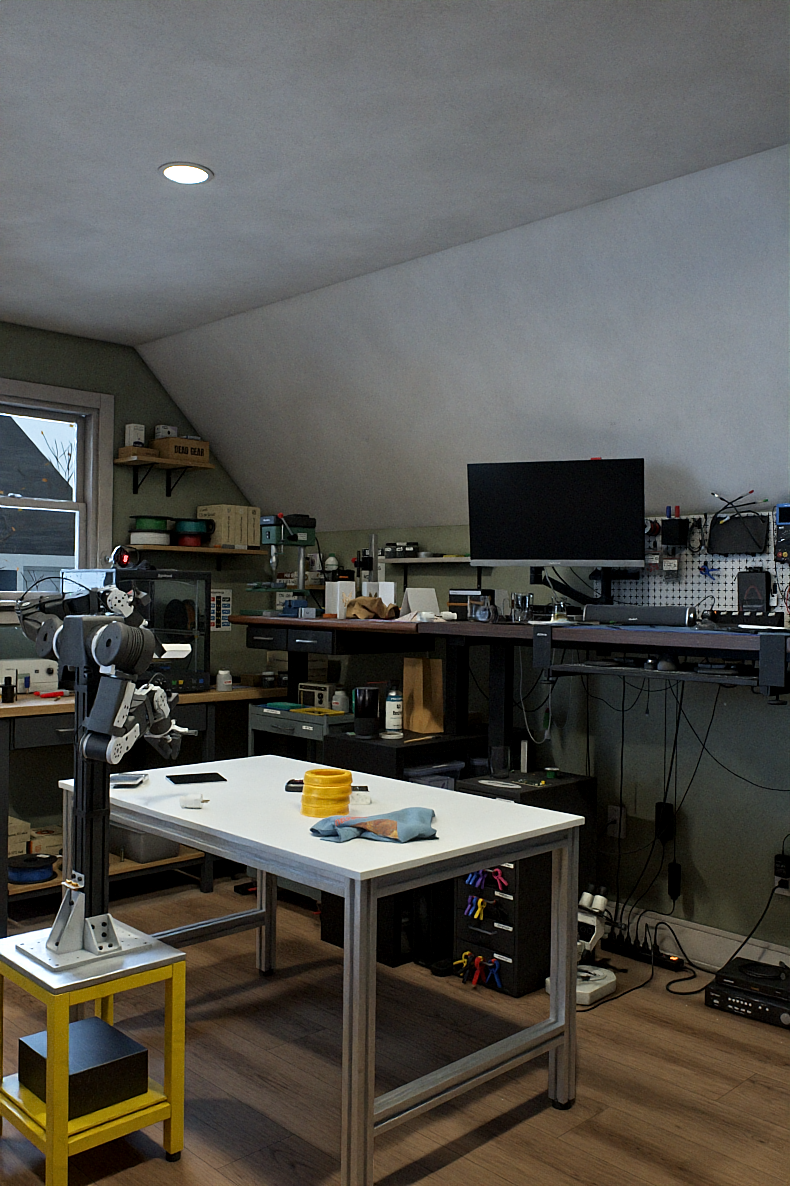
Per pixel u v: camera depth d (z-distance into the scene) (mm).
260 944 3483
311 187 2896
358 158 2697
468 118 2459
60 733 3928
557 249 3169
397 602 4752
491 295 3444
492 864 2377
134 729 2274
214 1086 2690
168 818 2577
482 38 2101
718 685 3597
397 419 4185
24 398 4478
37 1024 3055
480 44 2125
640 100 2355
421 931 3586
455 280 3481
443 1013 3183
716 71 2218
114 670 2219
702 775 3637
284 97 2367
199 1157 2350
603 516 3495
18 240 3369
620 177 2794
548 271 3247
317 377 4266
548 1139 2450
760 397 3162
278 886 4512
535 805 3359
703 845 3630
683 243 2923
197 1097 2630
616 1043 2984
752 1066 2845
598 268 3139
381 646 4116
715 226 2833
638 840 3820
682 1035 3044
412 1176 2286
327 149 2644
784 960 3398
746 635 2764
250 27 2072
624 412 3504
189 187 2907
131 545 4683
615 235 3023
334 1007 3218
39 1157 2337
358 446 4461
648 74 2236
